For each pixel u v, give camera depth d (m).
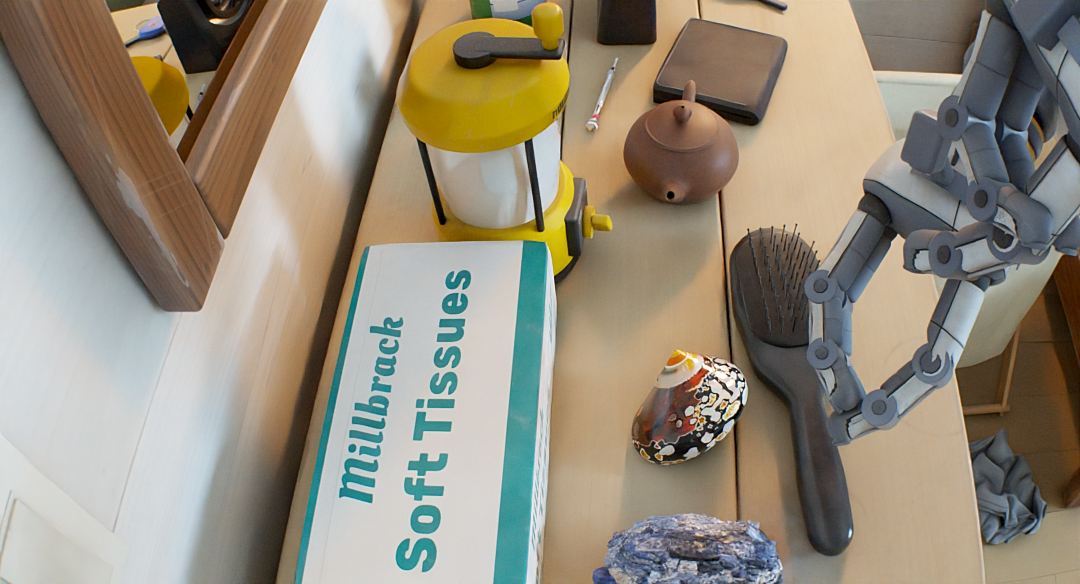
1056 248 0.262
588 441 0.508
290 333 0.562
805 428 0.477
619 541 0.437
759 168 0.626
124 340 0.362
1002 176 0.267
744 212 0.601
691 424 0.470
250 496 0.495
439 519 0.411
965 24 1.953
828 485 0.454
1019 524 1.385
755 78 0.662
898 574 0.433
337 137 0.645
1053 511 1.437
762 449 0.491
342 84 0.652
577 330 0.556
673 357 0.493
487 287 0.494
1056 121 0.384
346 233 0.672
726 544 0.411
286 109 0.546
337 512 0.418
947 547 0.437
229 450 0.470
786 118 0.656
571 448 0.506
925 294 0.542
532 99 0.454
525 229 0.530
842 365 0.398
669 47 0.723
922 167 0.344
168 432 0.403
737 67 0.672
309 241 0.594
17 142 0.277
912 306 0.538
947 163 0.358
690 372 0.484
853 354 0.522
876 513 0.457
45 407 0.301
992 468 1.466
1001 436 1.483
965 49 2.019
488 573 0.392
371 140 0.730
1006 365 1.536
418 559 0.400
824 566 0.444
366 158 0.717
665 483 0.486
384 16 0.753
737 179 0.621
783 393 0.497
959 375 1.655
